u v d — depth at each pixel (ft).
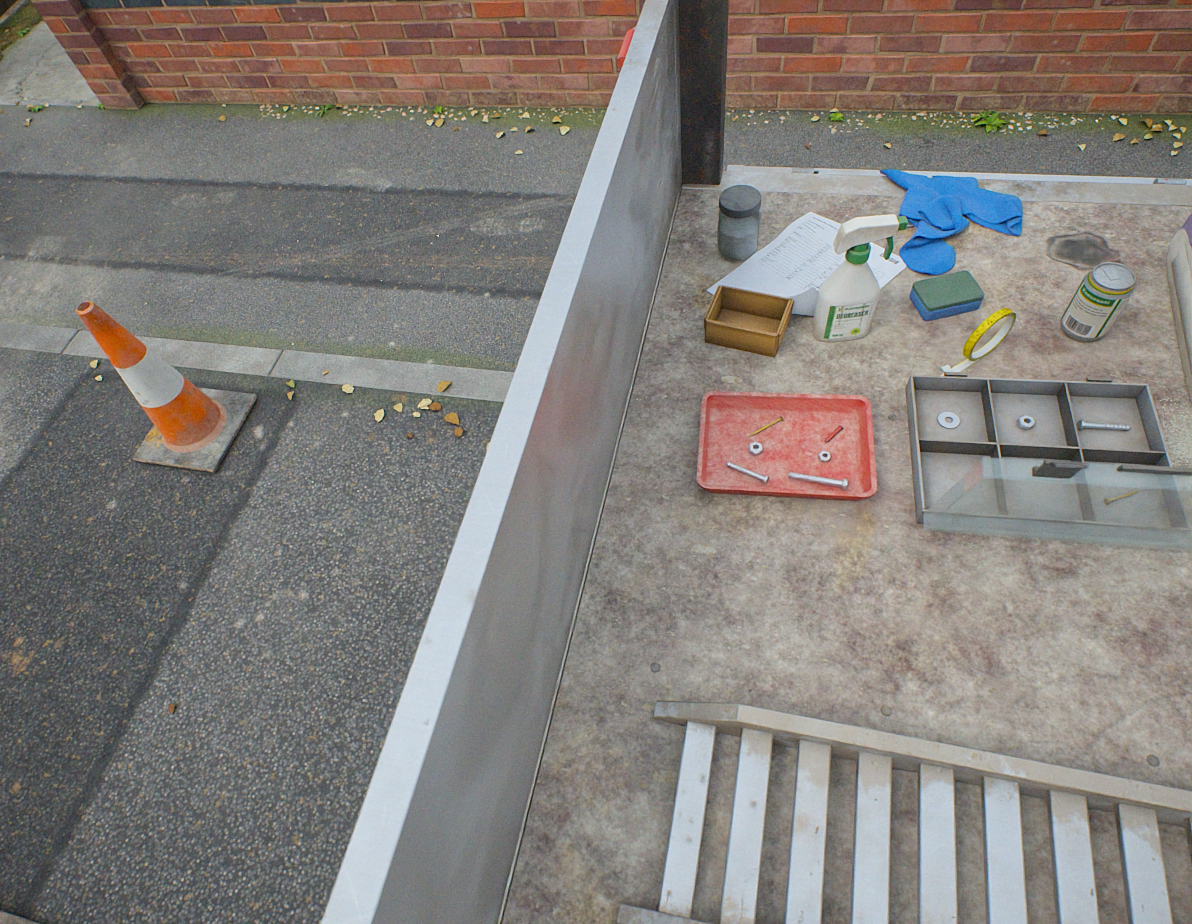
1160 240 4.176
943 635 3.173
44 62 14.052
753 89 10.109
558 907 2.822
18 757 6.689
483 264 9.390
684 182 4.968
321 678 6.706
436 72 10.995
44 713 6.886
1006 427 3.652
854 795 2.892
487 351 8.581
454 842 2.223
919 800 2.716
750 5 9.243
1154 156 8.834
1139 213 4.305
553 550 2.923
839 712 3.063
